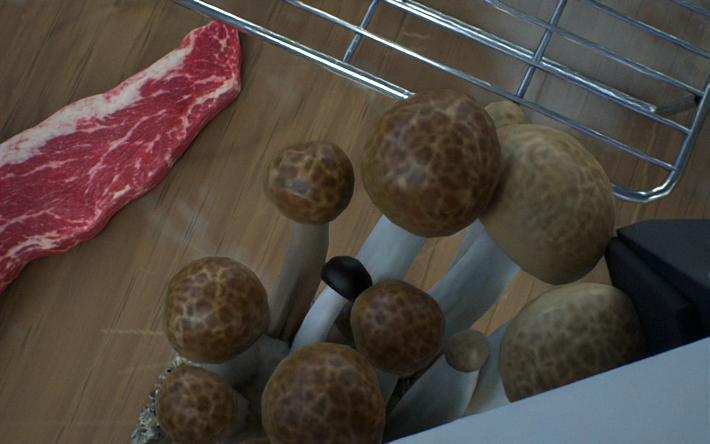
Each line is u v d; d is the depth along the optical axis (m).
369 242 0.183
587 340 0.138
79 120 0.469
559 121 0.447
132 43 0.487
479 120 0.140
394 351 0.138
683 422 0.077
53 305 0.462
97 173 0.463
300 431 0.125
